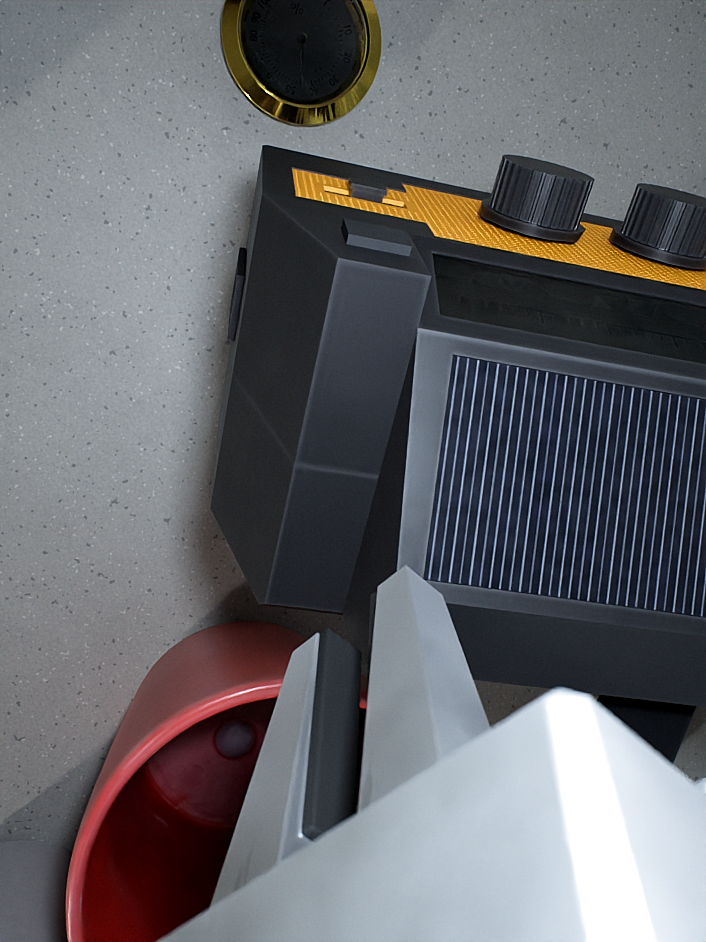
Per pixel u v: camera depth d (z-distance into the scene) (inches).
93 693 11.98
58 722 11.93
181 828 12.04
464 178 12.01
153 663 12.11
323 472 5.72
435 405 5.29
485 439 5.35
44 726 11.90
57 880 11.57
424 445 5.27
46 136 10.69
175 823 12.04
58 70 10.60
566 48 12.04
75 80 10.66
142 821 11.35
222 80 11.06
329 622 12.64
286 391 5.76
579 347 5.55
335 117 11.10
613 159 12.48
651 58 12.36
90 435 11.40
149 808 11.77
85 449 11.41
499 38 11.80
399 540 5.23
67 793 12.13
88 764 12.13
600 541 5.46
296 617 12.50
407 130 11.71
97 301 11.14
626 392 5.53
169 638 12.11
